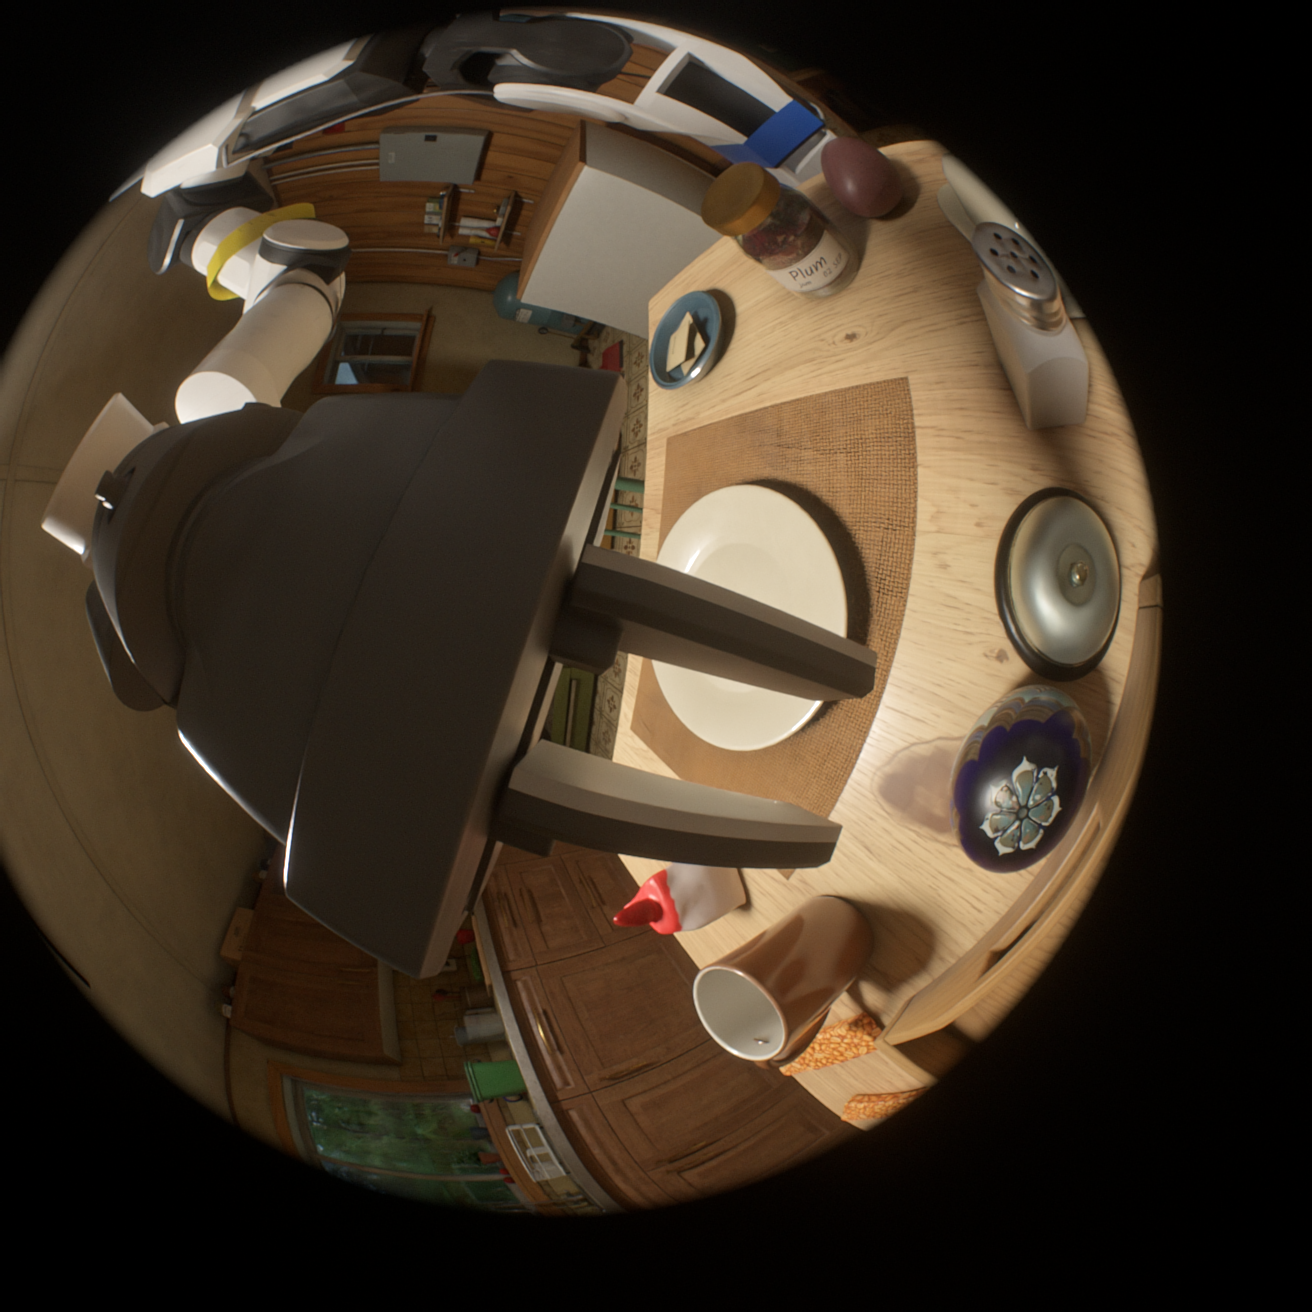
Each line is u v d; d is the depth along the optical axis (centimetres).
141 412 52.8
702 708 25.8
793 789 17.8
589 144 40.1
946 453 8.6
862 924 9.1
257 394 11.9
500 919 111.2
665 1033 55.0
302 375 165.3
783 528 18.6
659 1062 42.6
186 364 68.1
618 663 189.1
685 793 5.2
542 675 6.8
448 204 93.8
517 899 123.3
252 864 123.3
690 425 28.7
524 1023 62.2
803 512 16.6
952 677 9.2
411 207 96.4
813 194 7.5
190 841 77.9
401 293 172.3
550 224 69.9
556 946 99.4
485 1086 34.6
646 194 51.2
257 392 11.9
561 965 89.5
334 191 64.7
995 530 6.7
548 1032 59.0
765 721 19.5
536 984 80.0
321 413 5.2
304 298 13.4
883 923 8.3
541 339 215.2
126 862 33.3
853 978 6.6
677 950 93.5
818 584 16.3
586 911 118.2
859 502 14.3
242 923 77.9
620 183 48.2
